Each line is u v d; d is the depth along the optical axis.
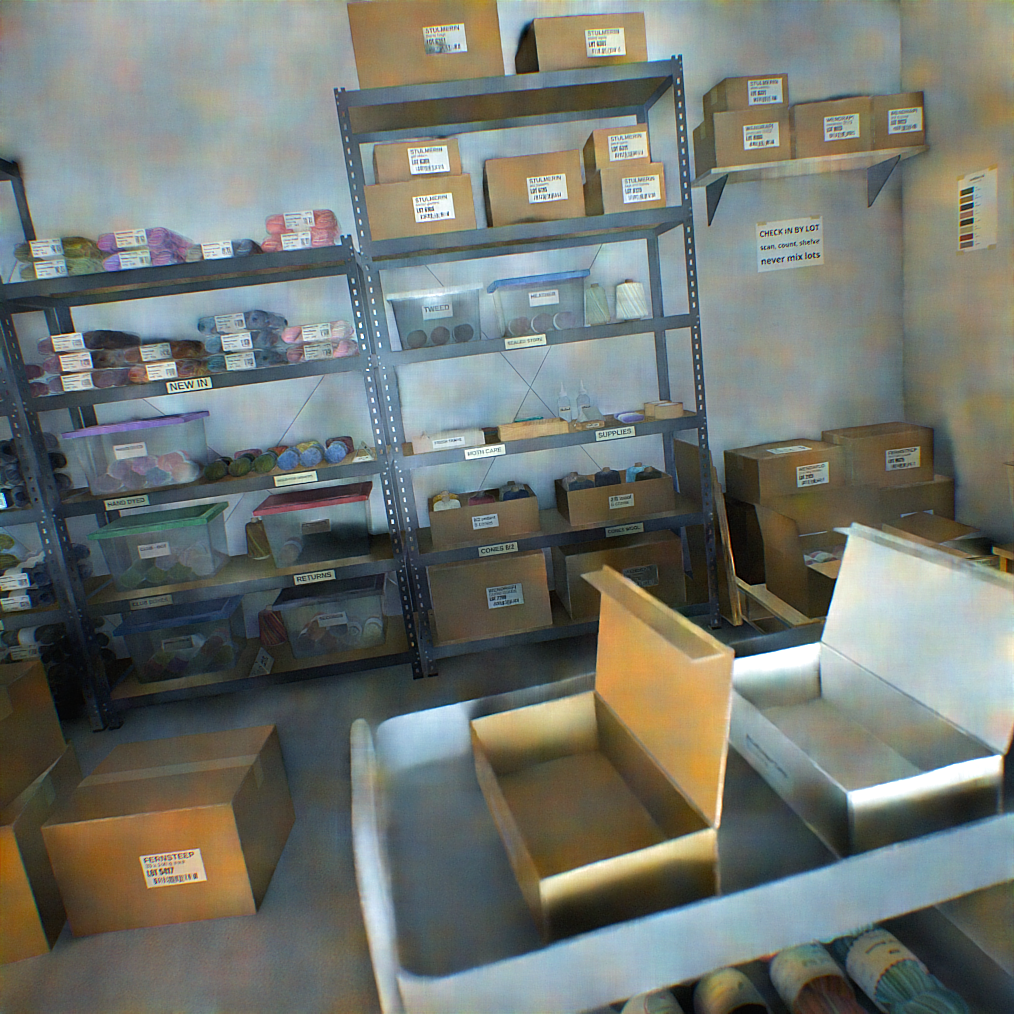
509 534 2.924
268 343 2.680
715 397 3.303
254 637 3.260
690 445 3.058
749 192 3.140
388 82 2.515
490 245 2.982
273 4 2.801
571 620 2.986
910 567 0.806
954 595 0.743
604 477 3.093
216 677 2.874
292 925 1.702
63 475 2.963
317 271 2.986
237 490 2.689
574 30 2.549
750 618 3.012
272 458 2.792
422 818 0.811
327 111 2.895
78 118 2.803
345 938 1.643
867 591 0.865
